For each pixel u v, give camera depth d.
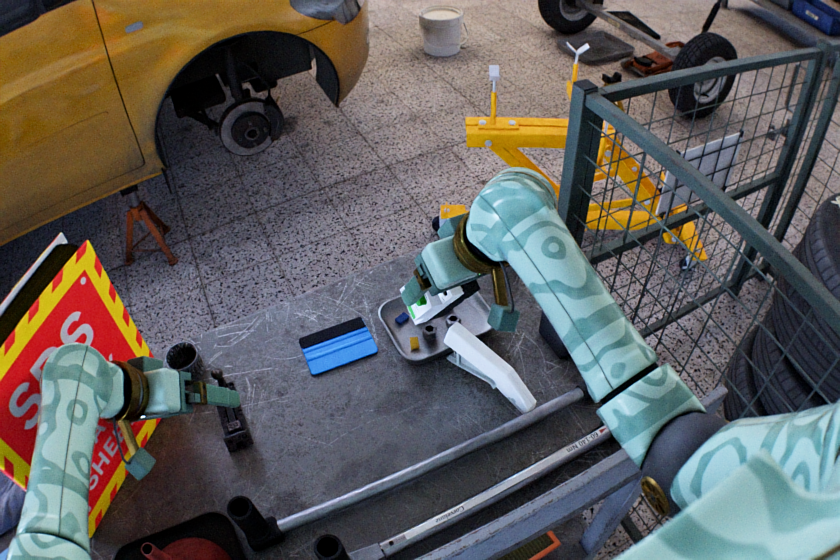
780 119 2.840
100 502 0.688
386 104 2.937
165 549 0.641
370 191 2.471
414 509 0.704
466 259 0.618
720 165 1.378
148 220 2.151
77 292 0.594
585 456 0.736
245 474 0.742
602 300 0.504
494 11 3.757
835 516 0.130
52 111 1.588
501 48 3.341
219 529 0.687
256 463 0.753
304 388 0.828
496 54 3.285
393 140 2.713
